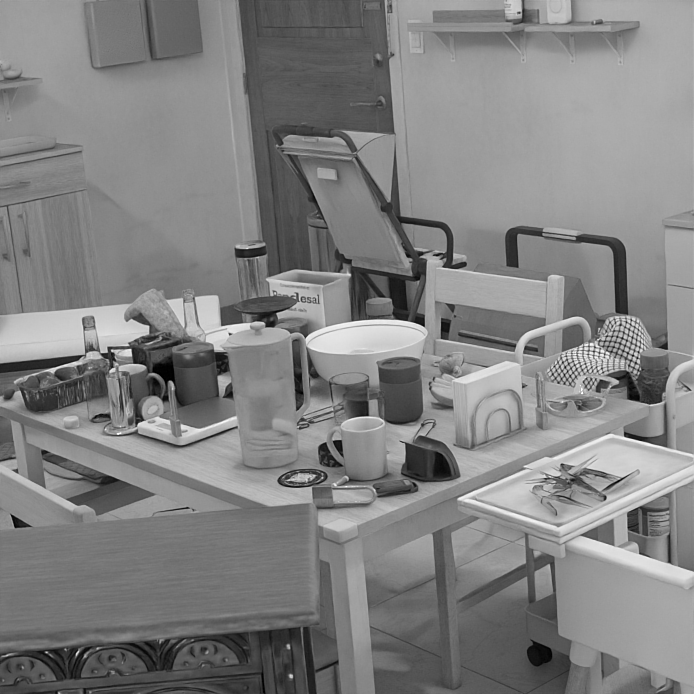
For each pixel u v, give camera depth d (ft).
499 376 9.375
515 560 13.571
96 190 20.358
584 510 8.237
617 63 16.237
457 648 11.386
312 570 6.262
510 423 9.474
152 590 6.186
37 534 6.869
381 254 16.770
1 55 19.169
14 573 6.469
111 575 6.364
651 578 7.594
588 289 17.309
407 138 18.970
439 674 11.685
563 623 8.235
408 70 18.667
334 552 8.512
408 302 19.634
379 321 10.990
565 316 14.846
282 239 21.443
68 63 19.799
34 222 18.604
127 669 6.005
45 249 18.759
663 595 7.637
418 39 18.364
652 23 15.774
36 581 6.370
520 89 17.362
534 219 17.678
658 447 8.983
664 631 7.690
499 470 9.005
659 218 16.307
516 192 17.791
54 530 6.898
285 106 20.648
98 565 6.476
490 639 12.167
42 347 15.912
